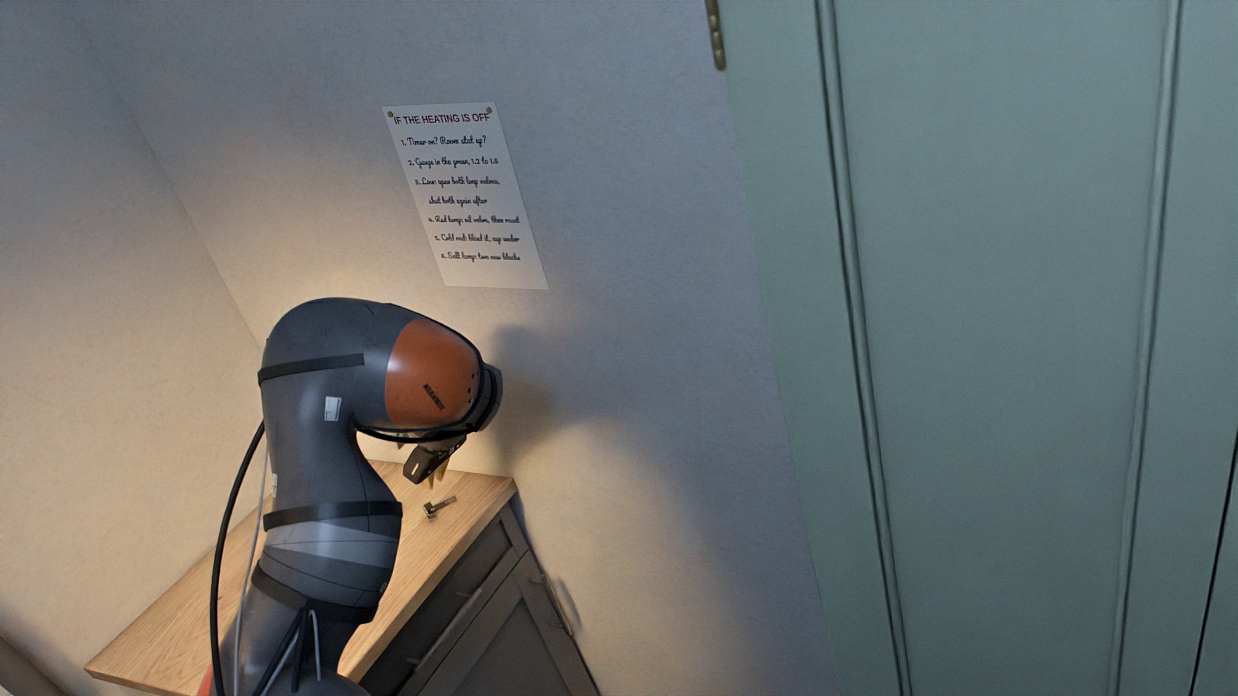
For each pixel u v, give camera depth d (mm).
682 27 1071
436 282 1396
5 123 1100
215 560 852
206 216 1372
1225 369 736
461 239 1331
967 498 883
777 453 1524
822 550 953
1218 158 624
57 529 1242
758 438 1509
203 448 1477
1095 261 702
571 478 1649
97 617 1317
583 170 1226
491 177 1250
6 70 1091
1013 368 779
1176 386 754
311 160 1270
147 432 1367
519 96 1160
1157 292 710
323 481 858
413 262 1376
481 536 1639
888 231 713
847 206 696
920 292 745
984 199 682
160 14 1136
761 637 1859
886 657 1051
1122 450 816
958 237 707
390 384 890
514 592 1757
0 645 1114
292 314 857
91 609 1307
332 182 1292
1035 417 808
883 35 610
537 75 1136
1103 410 792
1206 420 771
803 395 824
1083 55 599
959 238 707
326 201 1318
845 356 789
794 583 1731
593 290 1362
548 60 1120
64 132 1171
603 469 1619
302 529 845
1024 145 649
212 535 1517
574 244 1311
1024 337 757
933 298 747
